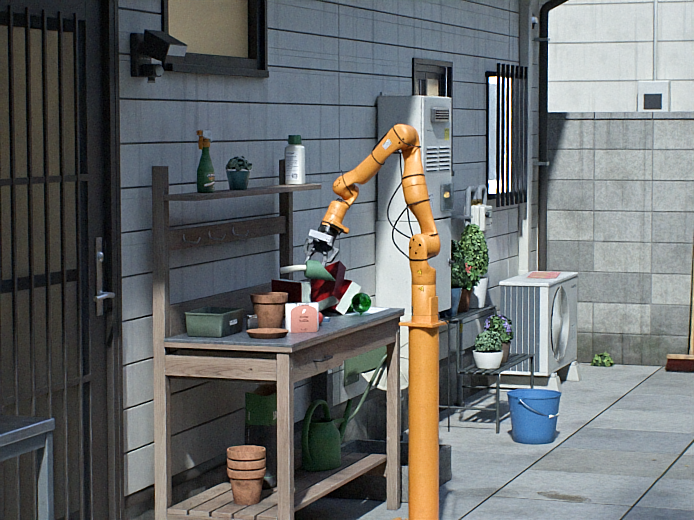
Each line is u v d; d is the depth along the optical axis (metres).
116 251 5.911
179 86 6.371
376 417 8.573
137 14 6.043
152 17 6.152
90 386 5.813
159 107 6.221
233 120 6.837
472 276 9.223
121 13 5.931
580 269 11.532
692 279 11.290
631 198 11.385
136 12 6.035
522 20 10.973
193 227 6.391
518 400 8.585
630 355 11.461
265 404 6.471
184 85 6.411
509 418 9.372
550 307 10.181
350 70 8.085
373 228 8.443
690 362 11.109
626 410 9.644
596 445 8.590
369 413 8.473
